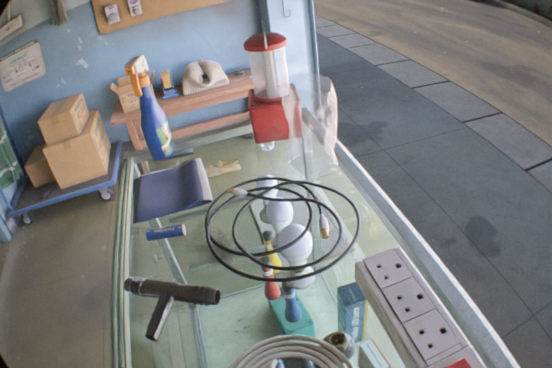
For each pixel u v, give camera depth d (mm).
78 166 2074
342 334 601
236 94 2346
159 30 2230
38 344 1369
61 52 2069
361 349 704
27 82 2075
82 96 2133
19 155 2260
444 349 340
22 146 2303
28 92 2116
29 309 1544
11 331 1411
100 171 2149
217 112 2688
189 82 2267
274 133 771
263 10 2243
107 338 1417
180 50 2351
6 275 1747
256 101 756
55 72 2126
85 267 1777
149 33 2219
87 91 2285
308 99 2570
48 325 1467
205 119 2689
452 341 345
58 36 2000
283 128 765
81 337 1419
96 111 2263
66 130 1953
